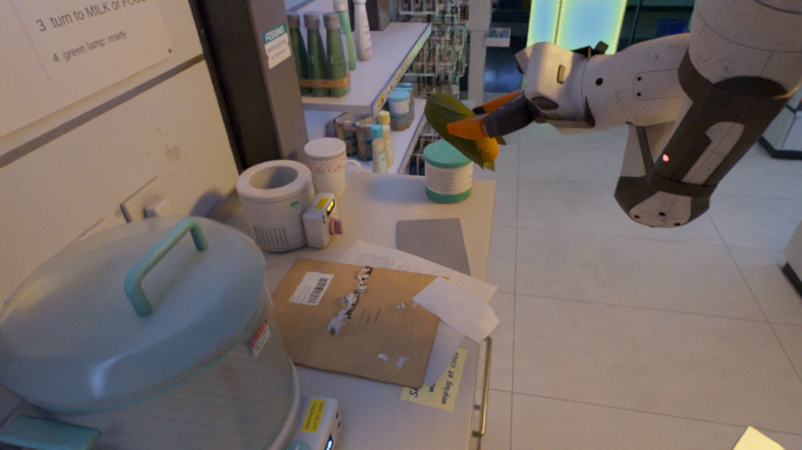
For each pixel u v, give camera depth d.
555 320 1.887
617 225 2.402
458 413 0.579
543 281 2.076
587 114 0.511
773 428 1.490
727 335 1.800
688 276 2.076
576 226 2.405
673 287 2.022
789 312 1.887
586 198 2.619
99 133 0.634
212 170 0.891
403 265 0.804
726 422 1.510
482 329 0.688
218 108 0.892
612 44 4.451
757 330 1.816
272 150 0.953
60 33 0.560
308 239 0.838
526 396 1.608
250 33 0.816
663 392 1.606
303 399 0.539
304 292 0.756
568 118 0.537
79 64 0.588
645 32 5.522
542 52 0.512
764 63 0.339
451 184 0.937
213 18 0.813
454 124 0.661
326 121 1.440
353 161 0.952
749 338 1.785
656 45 0.465
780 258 2.158
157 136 0.741
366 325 0.691
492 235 2.363
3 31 0.497
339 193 0.988
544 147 3.148
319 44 1.024
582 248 2.258
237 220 0.940
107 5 0.620
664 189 0.474
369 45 1.288
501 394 1.617
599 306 1.943
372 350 0.654
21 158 0.534
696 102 0.380
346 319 0.699
